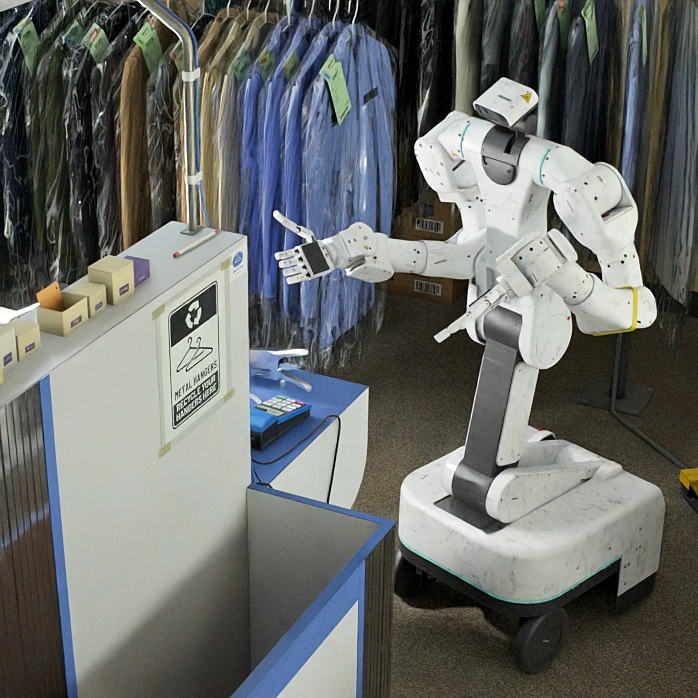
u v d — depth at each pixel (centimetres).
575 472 404.4
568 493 403.2
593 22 432.9
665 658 401.6
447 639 409.5
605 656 402.7
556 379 544.6
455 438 506.6
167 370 266.7
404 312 593.3
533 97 348.1
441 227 589.0
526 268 321.1
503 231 365.5
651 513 406.7
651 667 398.3
